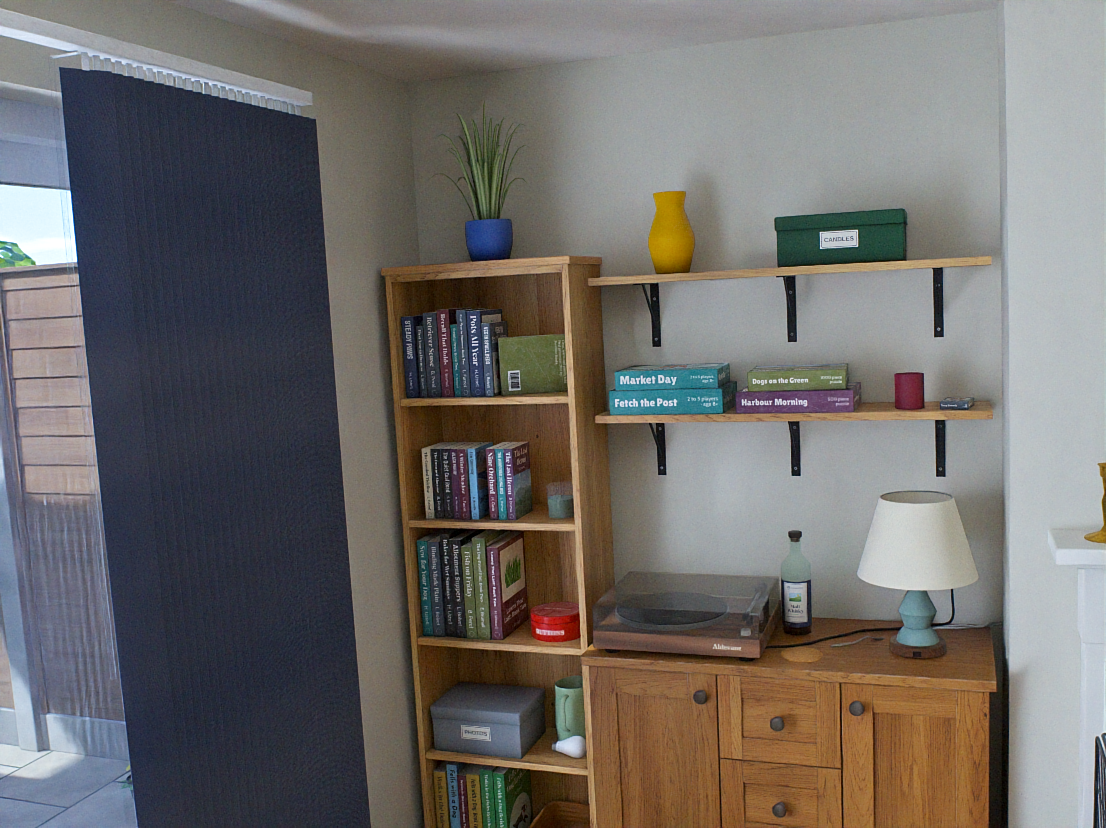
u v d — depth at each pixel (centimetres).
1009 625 248.3
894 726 252.8
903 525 253.0
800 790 262.4
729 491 301.6
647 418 284.1
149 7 214.4
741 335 295.0
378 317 300.8
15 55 182.8
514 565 310.7
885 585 253.5
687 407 280.7
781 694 260.2
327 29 250.9
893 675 249.3
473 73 310.8
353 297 288.3
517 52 286.7
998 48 260.3
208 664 210.7
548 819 320.8
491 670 329.9
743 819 267.5
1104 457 236.4
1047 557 243.0
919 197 275.2
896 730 252.7
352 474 286.8
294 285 239.0
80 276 184.7
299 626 239.6
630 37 276.2
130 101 191.3
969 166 270.3
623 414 286.8
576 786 325.2
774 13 258.5
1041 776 249.3
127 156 190.2
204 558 209.1
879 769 255.2
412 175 320.7
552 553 318.2
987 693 243.9
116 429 190.2
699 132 291.9
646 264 301.4
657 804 275.6
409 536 304.6
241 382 220.7
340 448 256.2
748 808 267.5
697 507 305.3
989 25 264.5
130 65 193.3
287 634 234.9
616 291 305.3
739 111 287.6
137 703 195.0
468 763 319.9
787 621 281.0
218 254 214.7
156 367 197.0
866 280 282.2
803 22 269.0
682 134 293.5
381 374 302.1
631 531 312.8
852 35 275.6
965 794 248.4
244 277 222.7
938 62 269.6
